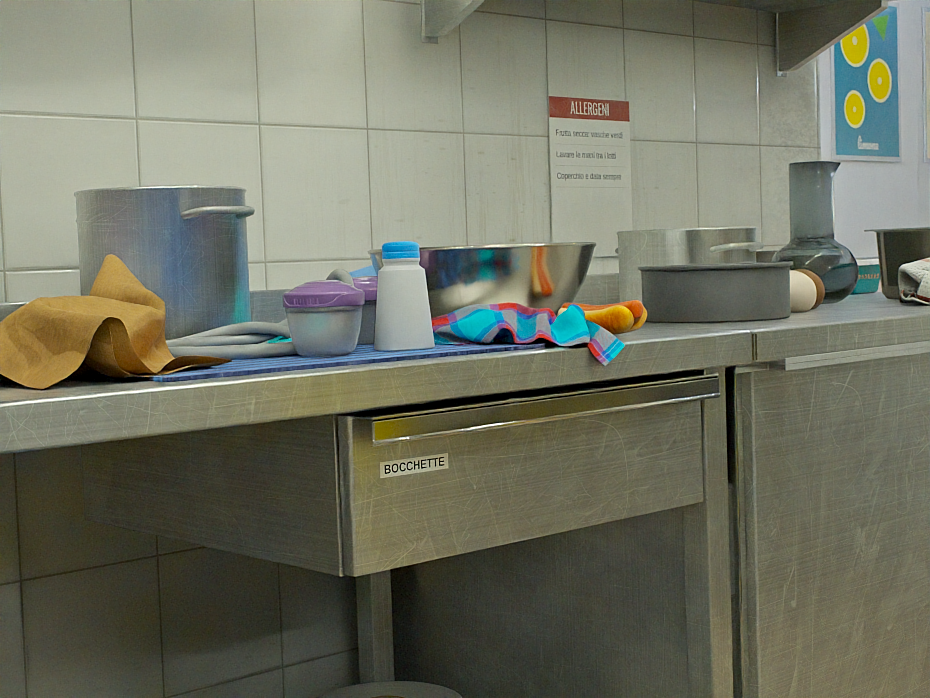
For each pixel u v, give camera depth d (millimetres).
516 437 1509
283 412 1277
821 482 1885
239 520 1506
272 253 2156
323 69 2212
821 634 1891
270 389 1268
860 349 1879
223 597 2111
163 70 2029
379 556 1390
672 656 1858
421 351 1465
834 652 1912
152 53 2017
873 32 5436
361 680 2233
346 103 2242
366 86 2268
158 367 1329
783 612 1835
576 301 2553
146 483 1640
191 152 2061
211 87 2081
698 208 2816
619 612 1920
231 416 1241
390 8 2297
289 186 2174
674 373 1702
